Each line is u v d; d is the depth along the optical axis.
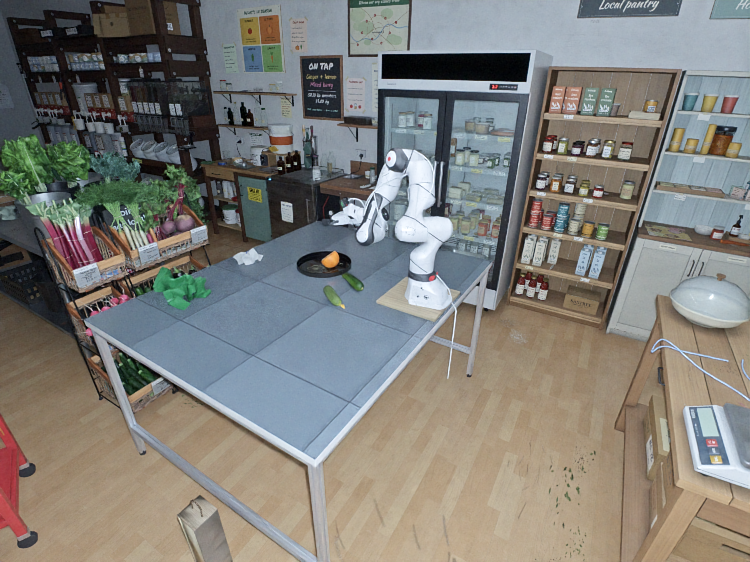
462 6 3.098
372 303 1.854
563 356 2.883
